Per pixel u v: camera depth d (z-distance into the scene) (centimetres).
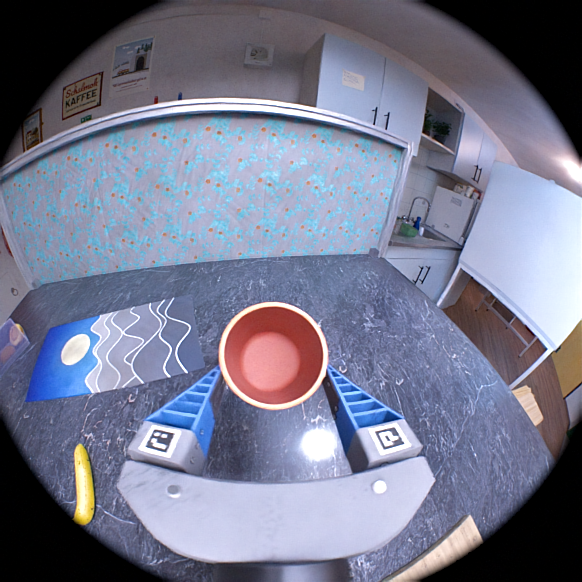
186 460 6.6
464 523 10.8
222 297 59.2
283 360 22.6
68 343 33.6
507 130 95.2
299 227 78.2
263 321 20.2
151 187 51.8
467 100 92.8
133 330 43.3
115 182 45.4
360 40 65.5
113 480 15.7
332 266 81.7
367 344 49.8
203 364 39.9
